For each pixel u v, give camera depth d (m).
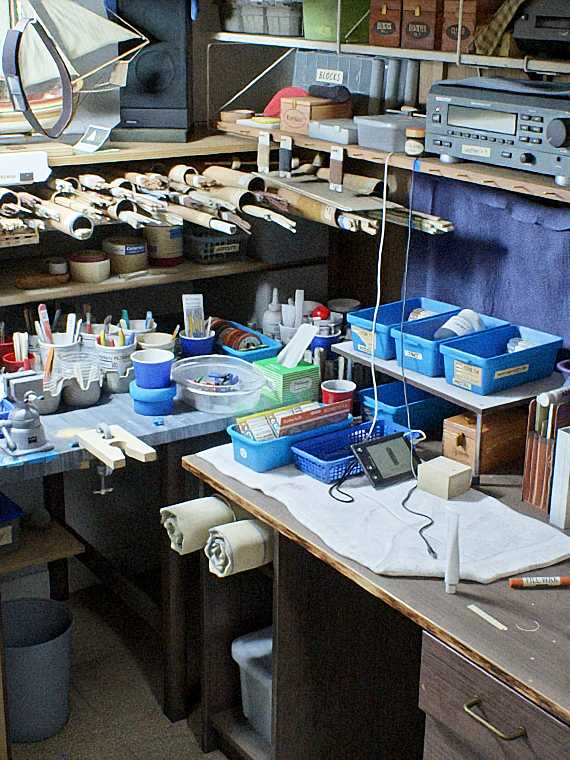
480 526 2.205
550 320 2.605
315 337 2.854
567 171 2.179
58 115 2.704
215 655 2.683
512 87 2.301
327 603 2.432
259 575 2.691
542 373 2.498
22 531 3.209
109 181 2.836
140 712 2.902
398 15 2.513
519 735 1.739
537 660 1.781
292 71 3.411
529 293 2.637
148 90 2.952
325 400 2.641
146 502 3.538
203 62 3.242
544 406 2.269
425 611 1.915
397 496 2.328
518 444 2.526
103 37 2.789
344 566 2.068
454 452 2.486
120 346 2.770
